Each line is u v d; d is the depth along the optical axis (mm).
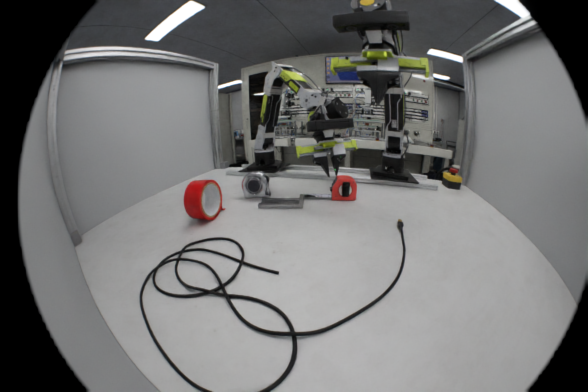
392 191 588
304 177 734
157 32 984
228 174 834
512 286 154
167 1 591
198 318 176
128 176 485
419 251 293
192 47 1715
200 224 400
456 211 430
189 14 937
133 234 335
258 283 244
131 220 403
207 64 720
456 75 2400
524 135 253
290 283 246
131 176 499
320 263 285
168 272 242
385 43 231
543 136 171
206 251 307
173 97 619
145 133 529
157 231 359
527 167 259
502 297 147
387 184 651
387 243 325
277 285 242
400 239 333
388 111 540
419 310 181
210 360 127
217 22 1289
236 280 247
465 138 601
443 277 224
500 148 390
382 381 108
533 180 236
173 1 634
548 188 174
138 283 203
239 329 171
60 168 184
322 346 156
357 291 227
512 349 67
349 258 294
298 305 210
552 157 148
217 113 892
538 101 152
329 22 1579
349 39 2035
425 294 203
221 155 990
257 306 206
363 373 121
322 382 116
